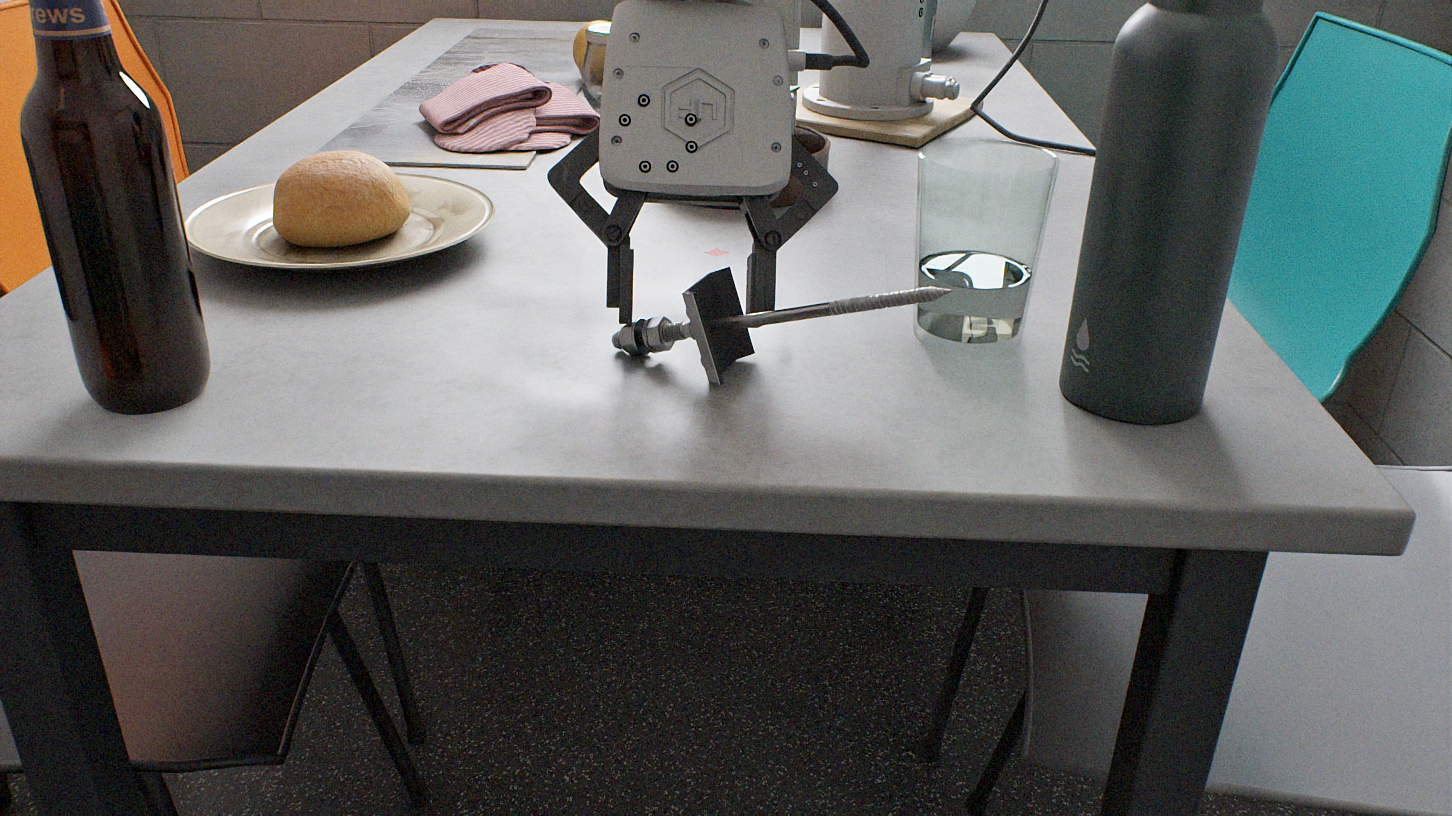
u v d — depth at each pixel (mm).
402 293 736
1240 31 517
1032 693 877
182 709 808
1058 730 814
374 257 771
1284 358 1351
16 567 627
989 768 1320
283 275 759
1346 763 786
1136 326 577
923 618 1684
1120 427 596
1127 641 913
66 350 654
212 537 625
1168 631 615
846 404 613
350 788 1379
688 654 1604
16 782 1377
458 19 1607
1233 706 842
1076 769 765
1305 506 533
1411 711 852
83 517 623
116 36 1478
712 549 614
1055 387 636
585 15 1684
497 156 1001
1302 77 1441
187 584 961
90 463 549
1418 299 1709
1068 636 923
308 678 882
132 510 619
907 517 542
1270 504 534
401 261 739
